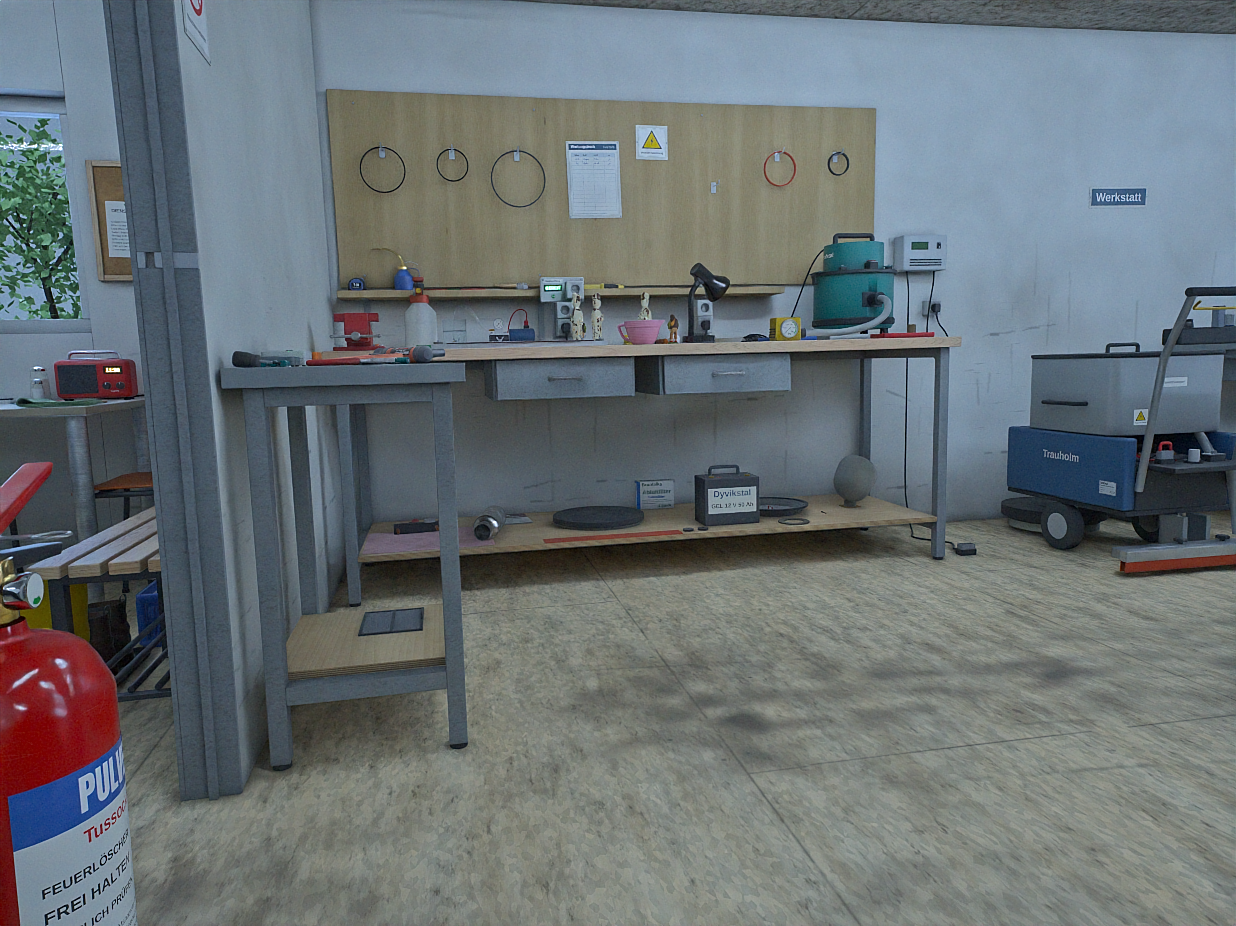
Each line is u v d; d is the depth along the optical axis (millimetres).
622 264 3628
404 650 1882
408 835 1500
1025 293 4052
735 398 3820
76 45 3150
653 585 3090
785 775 1675
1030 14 3756
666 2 3489
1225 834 1456
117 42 1479
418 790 1655
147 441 3255
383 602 2967
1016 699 2015
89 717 621
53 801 598
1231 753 1738
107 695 642
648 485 3657
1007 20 3812
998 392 4085
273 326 2204
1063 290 4091
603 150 3555
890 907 1276
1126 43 4005
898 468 4025
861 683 2129
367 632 2007
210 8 1751
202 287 1564
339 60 3331
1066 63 3956
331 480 3144
